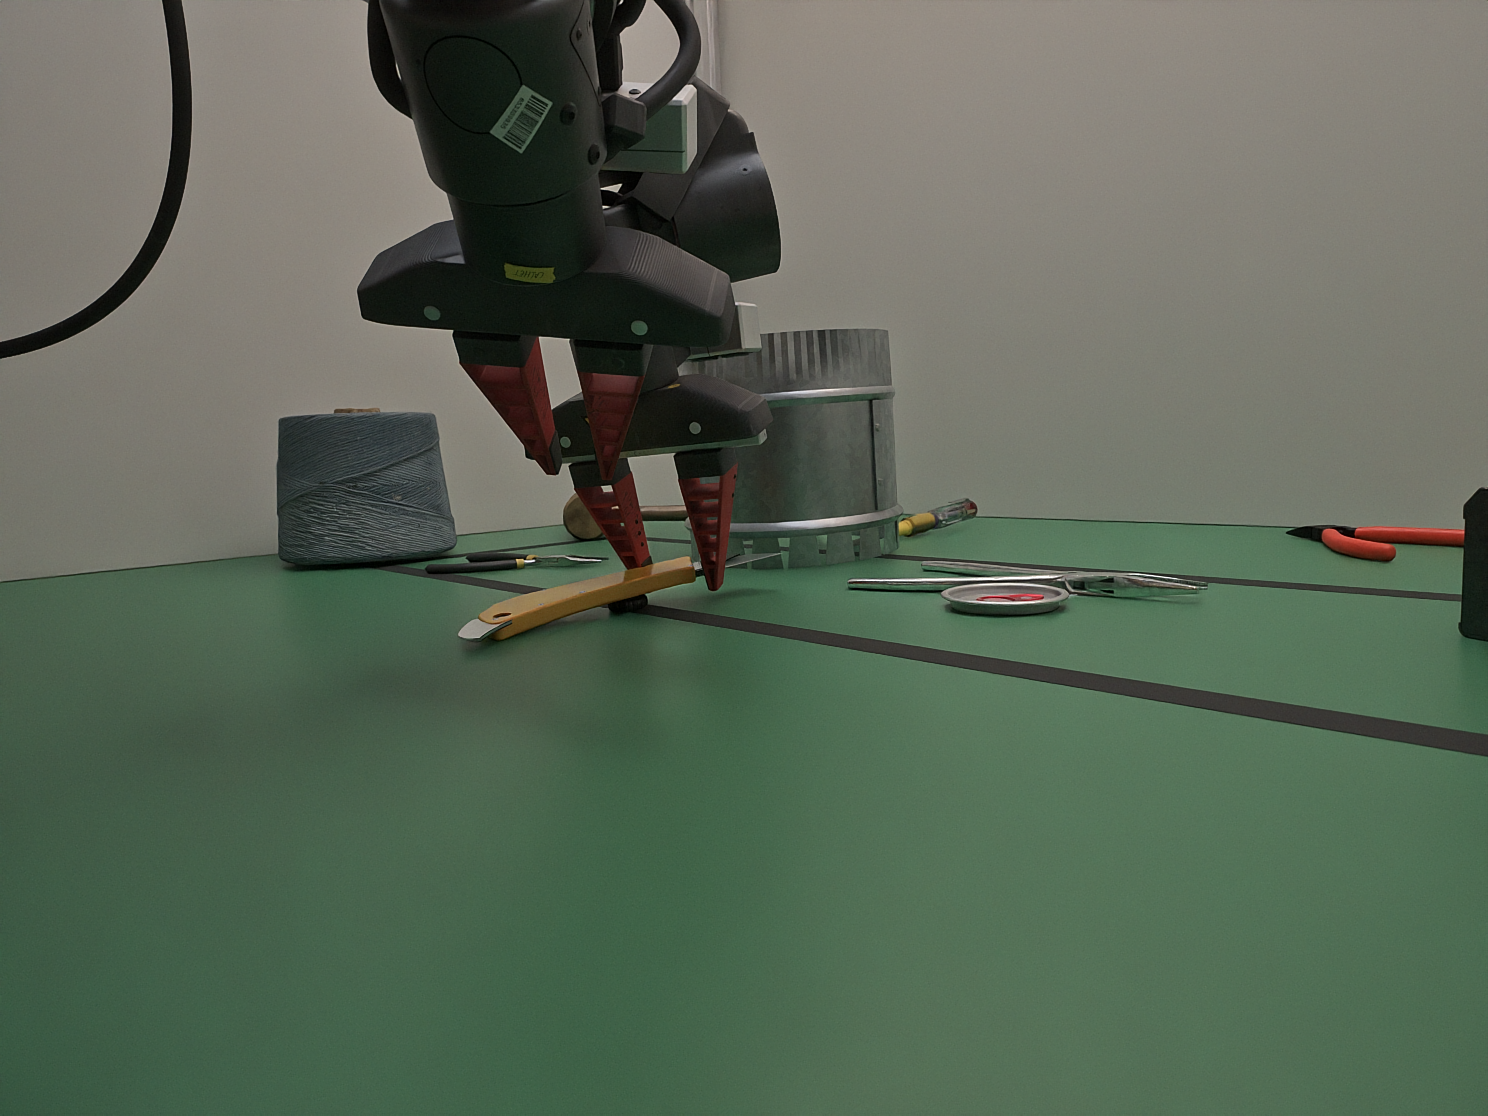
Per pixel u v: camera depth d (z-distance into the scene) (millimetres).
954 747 259
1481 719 263
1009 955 155
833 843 201
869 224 1020
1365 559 564
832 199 1054
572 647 411
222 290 843
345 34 900
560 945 164
